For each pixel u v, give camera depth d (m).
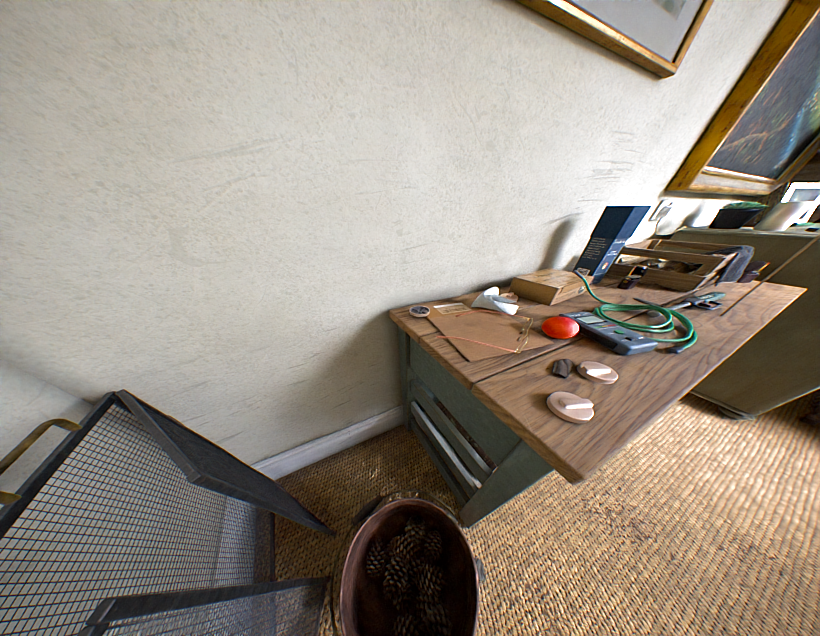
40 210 0.237
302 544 0.615
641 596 0.530
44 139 0.214
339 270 0.427
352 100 0.293
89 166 0.234
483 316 0.477
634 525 0.648
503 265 0.638
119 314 0.320
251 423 0.572
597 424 0.243
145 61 0.213
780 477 0.761
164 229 0.288
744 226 0.925
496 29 0.314
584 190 0.598
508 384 0.299
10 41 0.182
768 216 0.768
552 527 0.645
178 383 0.421
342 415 0.738
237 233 0.324
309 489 0.736
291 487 0.741
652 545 0.610
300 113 0.279
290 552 0.601
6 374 0.292
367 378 0.676
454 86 0.332
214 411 0.497
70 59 0.197
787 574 0.560
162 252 0.300
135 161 0.245
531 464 0.282
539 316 0.484
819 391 1.027
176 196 0.275
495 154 0.425
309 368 0.546
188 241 0.305
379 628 0.458
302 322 0.460
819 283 0.693
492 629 0.490
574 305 0.538
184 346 0.386
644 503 0.696
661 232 0.987
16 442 0.278
